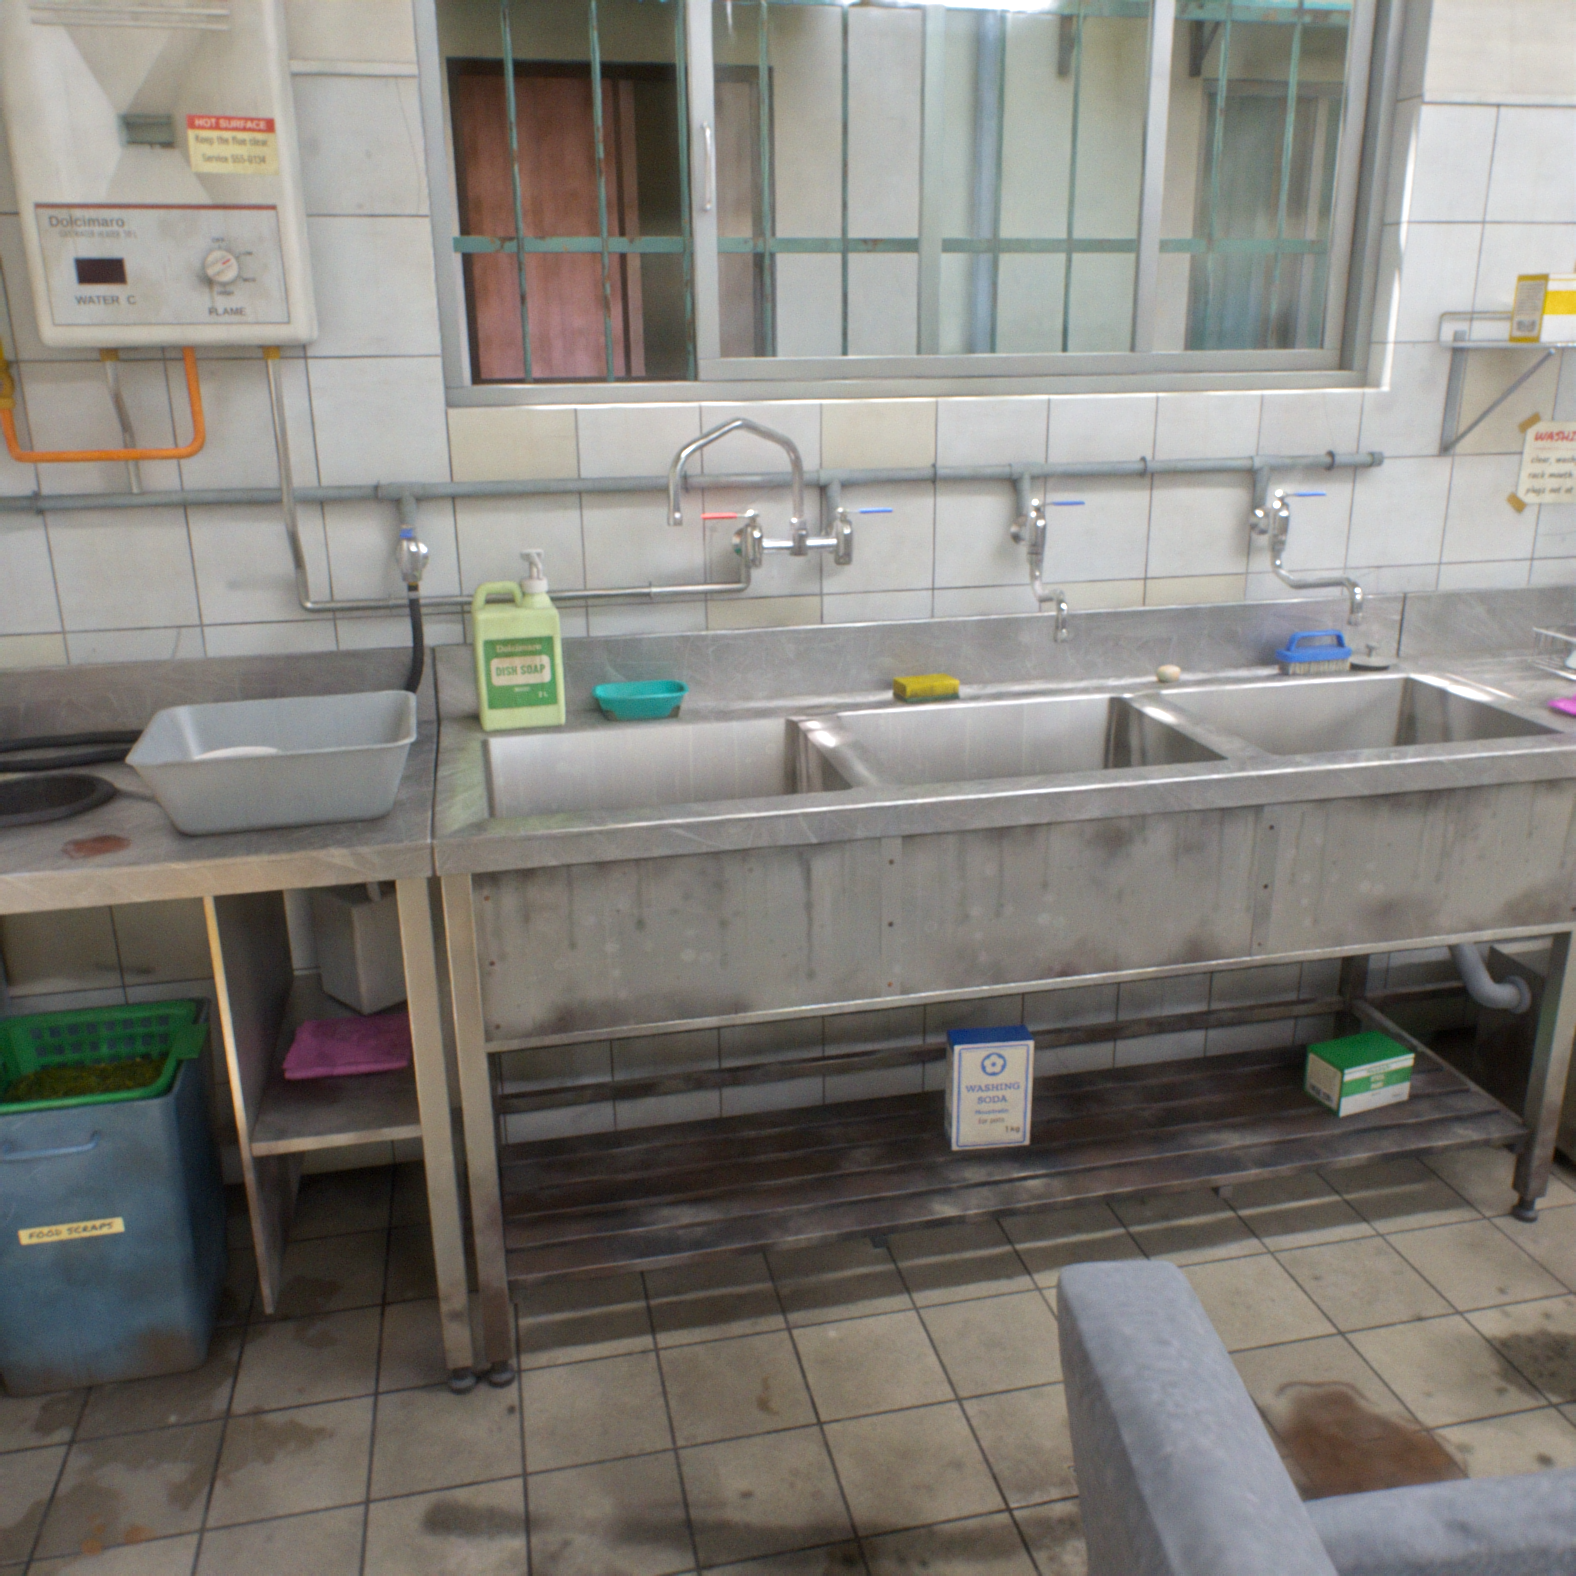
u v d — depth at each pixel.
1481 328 2.553
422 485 2.203
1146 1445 0.700
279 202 1.925
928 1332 2.127
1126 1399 0.730
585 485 2.257
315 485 2.201
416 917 1.789
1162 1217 2.395
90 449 2.117
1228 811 1.990
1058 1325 0.836
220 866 1.701
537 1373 2.052
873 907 1.913
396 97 2.068
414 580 2.172
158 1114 1.912
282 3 1.972
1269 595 2.619
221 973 1.790
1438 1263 2.271
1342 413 2.543
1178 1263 2.278
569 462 2.274
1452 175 2.455
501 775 2.207
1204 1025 2.763
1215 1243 2.326
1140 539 2.530
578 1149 2.303
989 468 2.397
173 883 1.695
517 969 1.827
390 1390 2.022
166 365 2.106
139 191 1.885
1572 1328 2.122
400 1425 1.957
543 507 2.286
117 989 2.367
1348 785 2.017
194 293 1.933
